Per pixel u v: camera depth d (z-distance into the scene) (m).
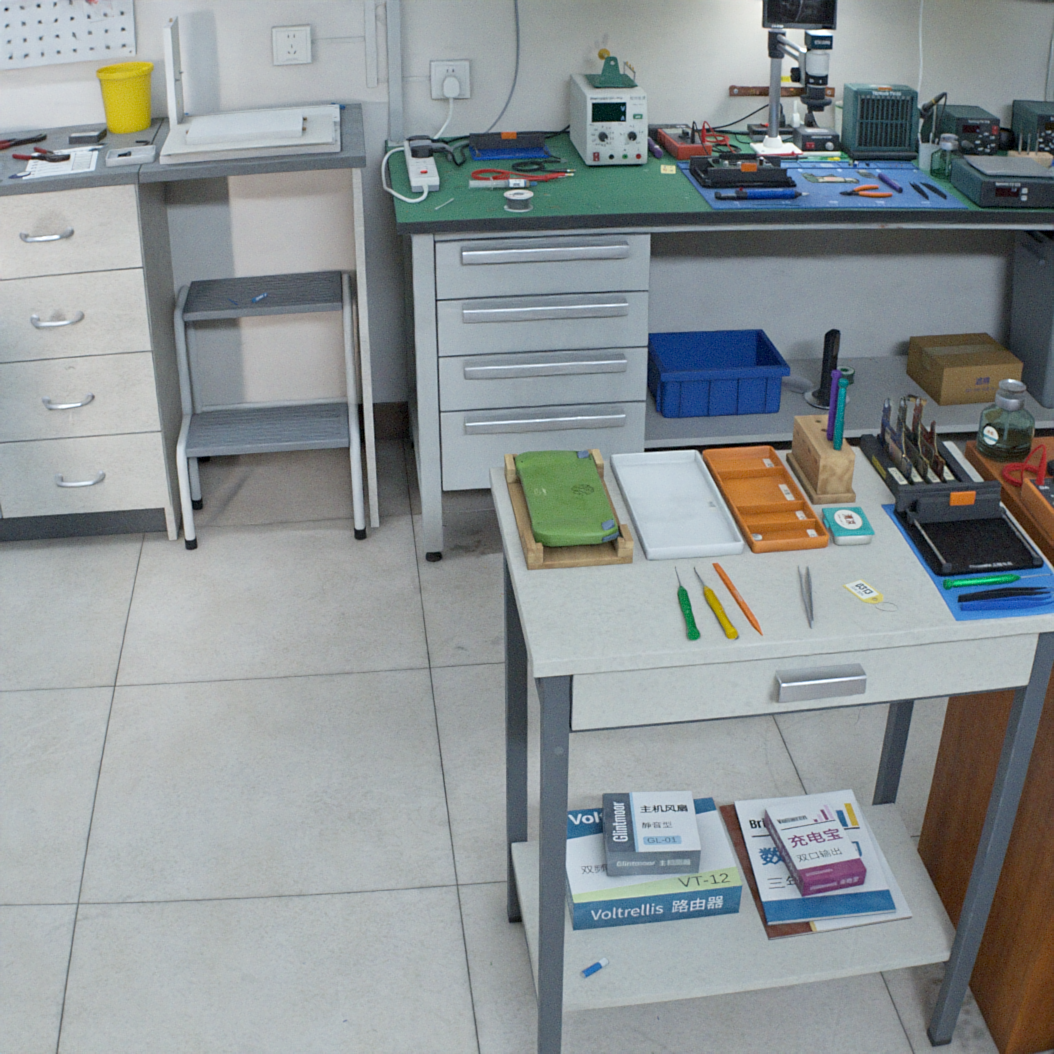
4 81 3.078
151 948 2.104
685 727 2.589
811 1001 1.998
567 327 2.880
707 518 1.709
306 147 2.813
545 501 1.680
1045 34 3.277
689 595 1.566
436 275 2.799
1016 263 3.388
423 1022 1.984
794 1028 1.954
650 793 2.018
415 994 2.032
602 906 1.901
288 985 2.045
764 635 1.496
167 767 2.494
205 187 3.264
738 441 3.224
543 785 1.579
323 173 3.282
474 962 2.089
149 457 3.073
